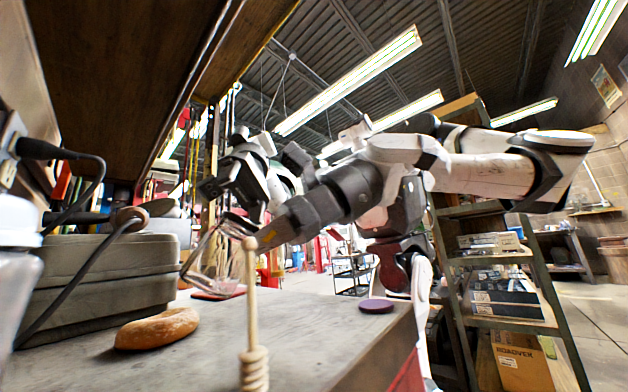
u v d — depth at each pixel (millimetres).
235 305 372
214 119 921
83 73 250
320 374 146
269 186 538
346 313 272
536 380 989
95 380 162
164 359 189
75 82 260
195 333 249
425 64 4181
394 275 606
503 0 3044
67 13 188
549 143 268
